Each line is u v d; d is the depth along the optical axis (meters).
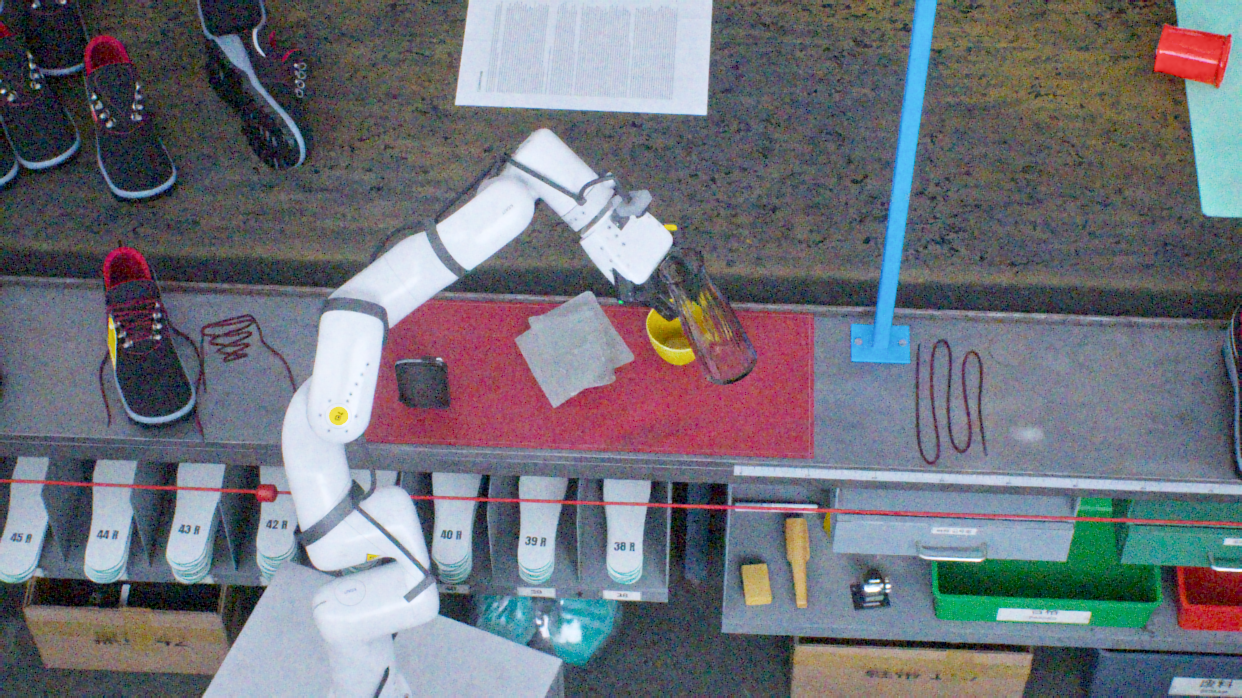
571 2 4.193
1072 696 4.217
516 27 4.156
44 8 4.067
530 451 3.617
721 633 4.293
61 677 4.236
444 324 3.761
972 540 3.762
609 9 4.183
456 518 3.937
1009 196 3.925
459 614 4.315
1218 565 3.786
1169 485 3.600
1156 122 4.024
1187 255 3.850
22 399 3.674
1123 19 4.171
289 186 3.935
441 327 3.757
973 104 4.048
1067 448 3.622
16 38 3.930
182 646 4.164
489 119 4.026
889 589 3.991
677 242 3.331
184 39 4.137
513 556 3.965
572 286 3.809
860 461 3.607
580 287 3.808
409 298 3.246
